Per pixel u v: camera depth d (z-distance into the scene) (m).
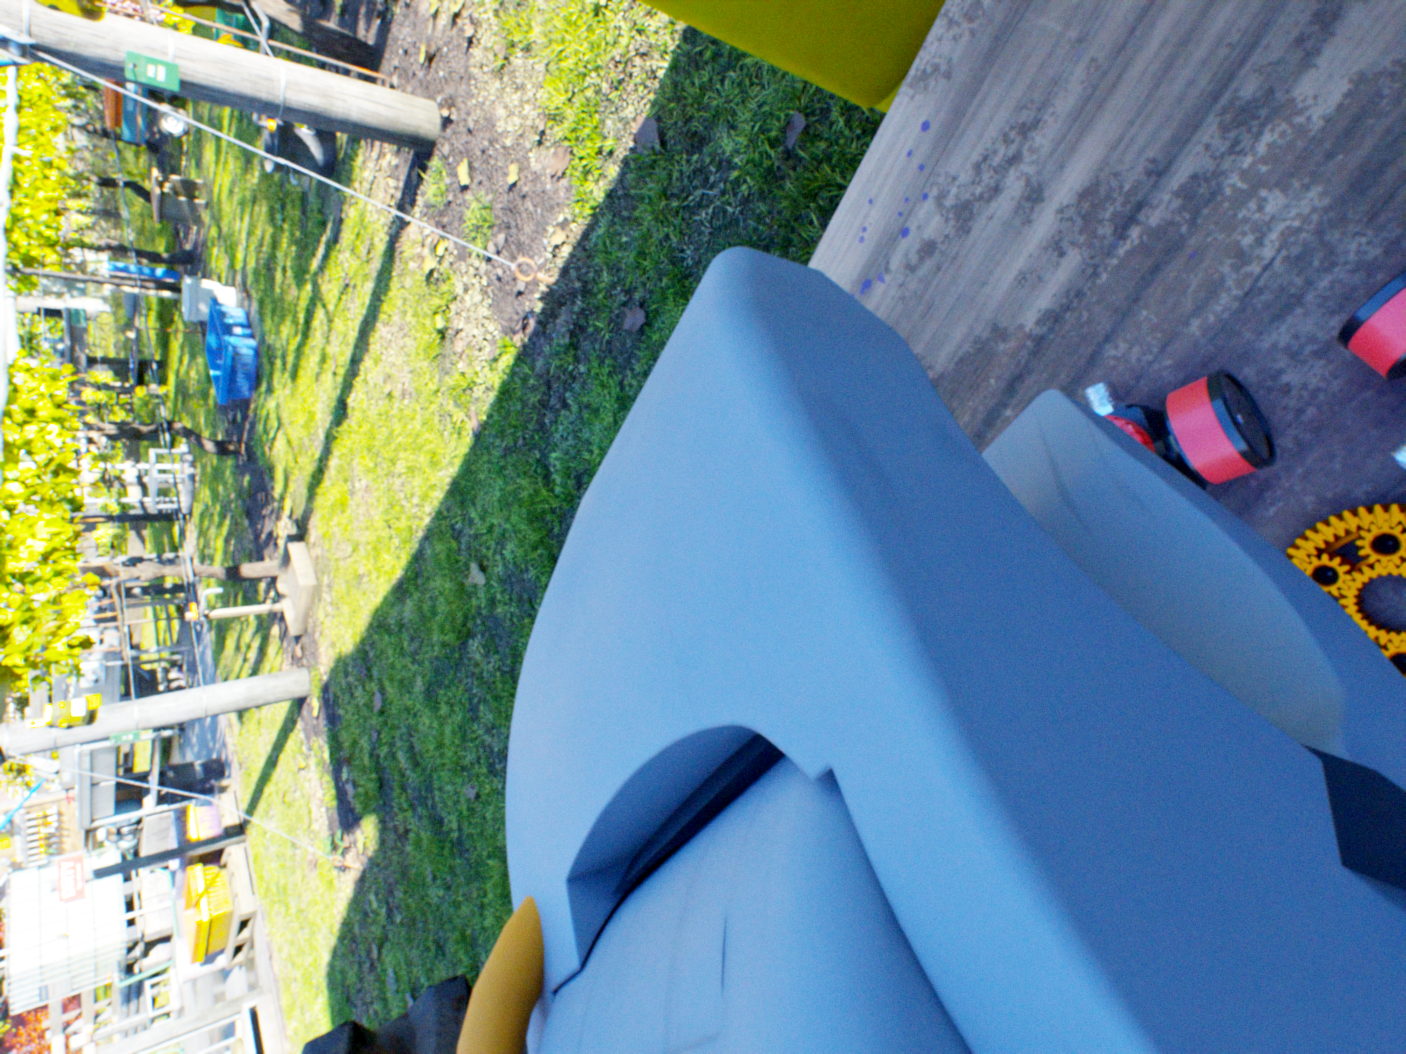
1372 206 0.305
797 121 1.276
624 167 1.679
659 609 0.080
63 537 3.881
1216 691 0.065
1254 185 0.335
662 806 0.090
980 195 0.433
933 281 0.457
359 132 2.320
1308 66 0.320
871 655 0.053
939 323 0.455
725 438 0.074
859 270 0.498
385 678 2.947
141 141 6.389
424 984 2.756
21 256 5.866
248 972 5.420
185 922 5.446
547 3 1.924
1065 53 0.395
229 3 2.682
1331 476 0.317
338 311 3.336
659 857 0.097
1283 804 0.058
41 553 3.936
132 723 3.393
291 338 3.957
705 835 0.077
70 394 7.806
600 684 0.090
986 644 0.055
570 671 0.100
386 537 2.936
